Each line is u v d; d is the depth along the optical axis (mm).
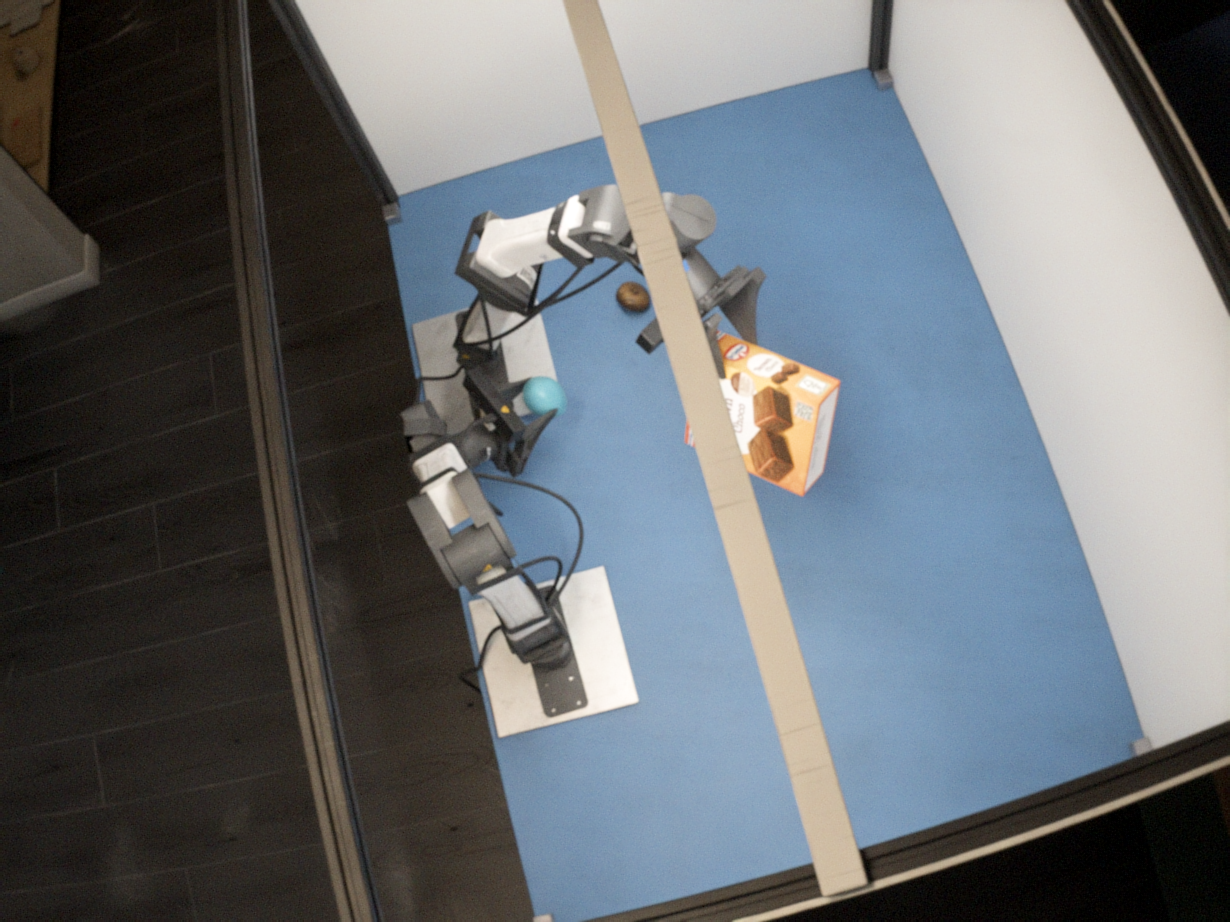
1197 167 1105
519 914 2600
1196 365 1245
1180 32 1704
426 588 2898
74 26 3774
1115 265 1401
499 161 2197
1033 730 1741
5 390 3269
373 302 3193
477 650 1896
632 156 1163
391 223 2184
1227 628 1319
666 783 1787
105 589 3004
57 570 3042
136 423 3164
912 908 2497
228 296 3264
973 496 1880
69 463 3151
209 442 3112
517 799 1805
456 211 2183
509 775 1820
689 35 1994
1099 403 1591
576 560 1754
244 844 2726
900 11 1958
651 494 1950
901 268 2033
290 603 1068
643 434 1987
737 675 1832
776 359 1559
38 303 3338
